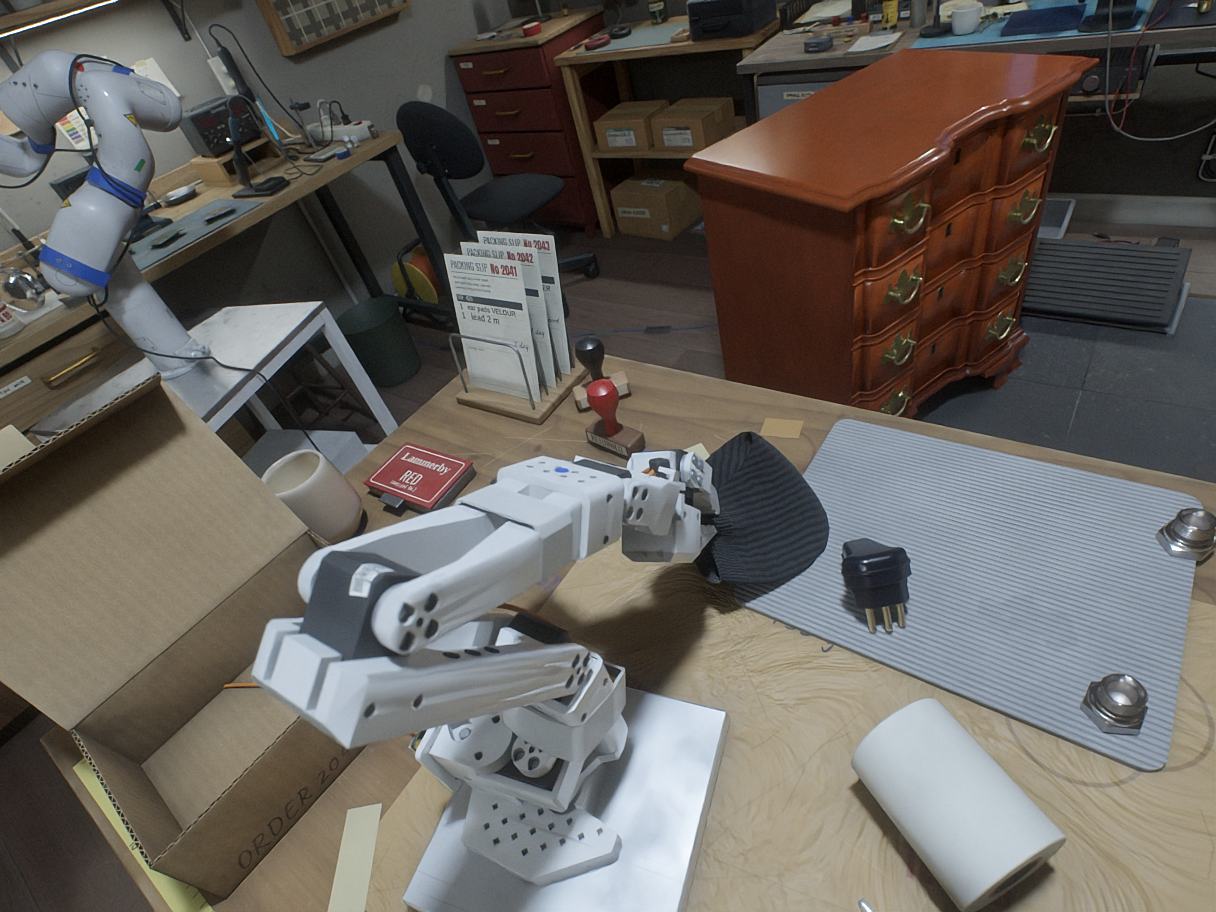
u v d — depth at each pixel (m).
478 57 2.666
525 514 0.270
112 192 1.171
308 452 0.596
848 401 1.444
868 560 0.419
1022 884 0.326
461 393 0.740
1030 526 0.463
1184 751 0.350
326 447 1.715
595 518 0.288
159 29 1.964
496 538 0.255
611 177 3.004
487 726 0.356
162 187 2.049
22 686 0.434
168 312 1.376
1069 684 0.383
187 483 0.494
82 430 0.450
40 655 0.440
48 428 1.367
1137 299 1.784
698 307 2.395
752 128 1.432
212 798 0.458
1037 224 1.533
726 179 1.309
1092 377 1.713
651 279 2.624
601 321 2.479
